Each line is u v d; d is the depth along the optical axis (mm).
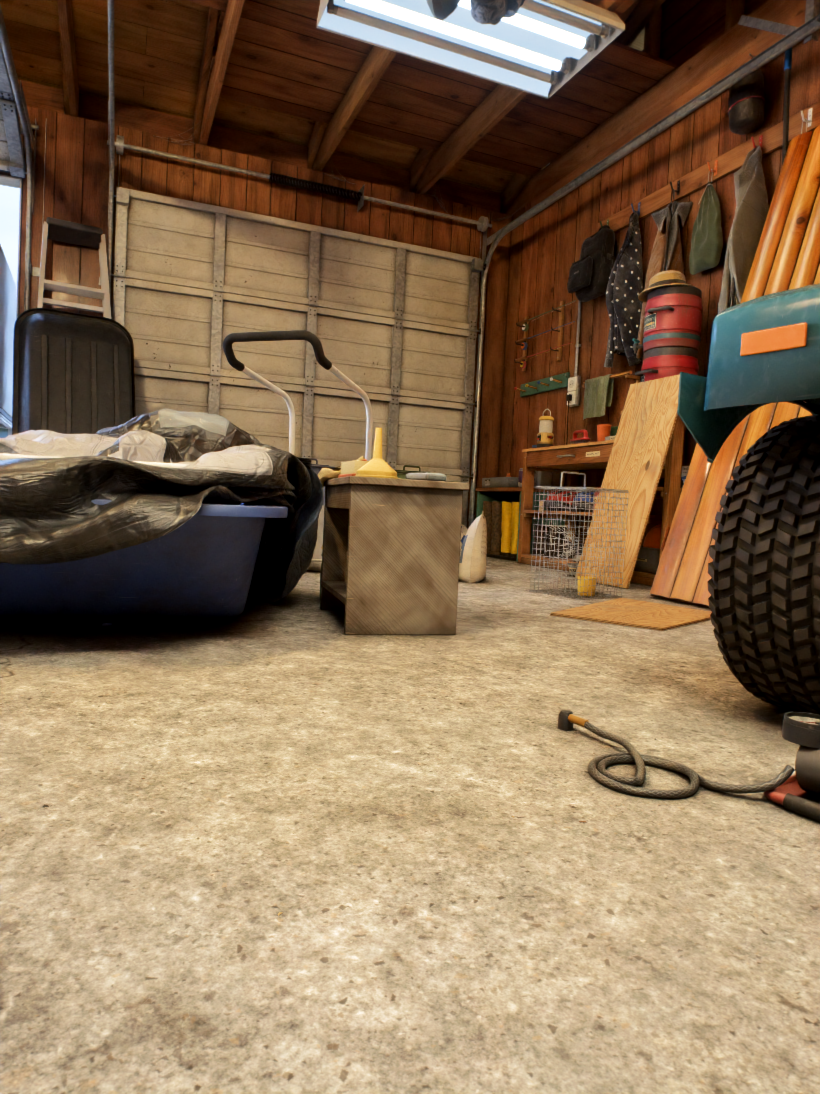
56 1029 405
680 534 2745
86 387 3603
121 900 540
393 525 1700
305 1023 421
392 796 762
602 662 1512
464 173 5190
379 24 3123
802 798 760
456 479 5235
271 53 3799
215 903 543
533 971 480
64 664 1266
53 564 1387
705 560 2606
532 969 482
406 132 4555
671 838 691
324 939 504
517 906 559
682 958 501
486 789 793
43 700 1043
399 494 1699
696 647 1743
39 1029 404
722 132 3447
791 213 2768
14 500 1189
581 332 4486
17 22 3829
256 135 4652
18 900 532
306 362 4753
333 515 2054
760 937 530
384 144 4871
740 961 500
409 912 544
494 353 5346
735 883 609
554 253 4785
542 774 847
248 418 4665
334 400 4876
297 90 4138
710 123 3520
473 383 5224
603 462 3647
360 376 4935
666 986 470
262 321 4655
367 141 4834
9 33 3886
